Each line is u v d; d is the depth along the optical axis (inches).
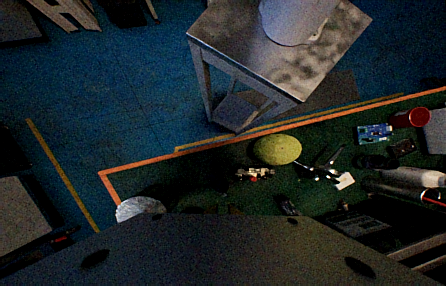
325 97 43.36
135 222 2.30
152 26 35.62
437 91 11.77
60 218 36.35
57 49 33.35
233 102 29.99
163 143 38.25
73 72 34.15
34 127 33.99
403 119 10.38
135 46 35.48
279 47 9.49
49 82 33.66
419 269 6.02
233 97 29.90
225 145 9.71
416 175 9.46
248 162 10.03
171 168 9.35
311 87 10.03
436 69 48.20
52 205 35.86
